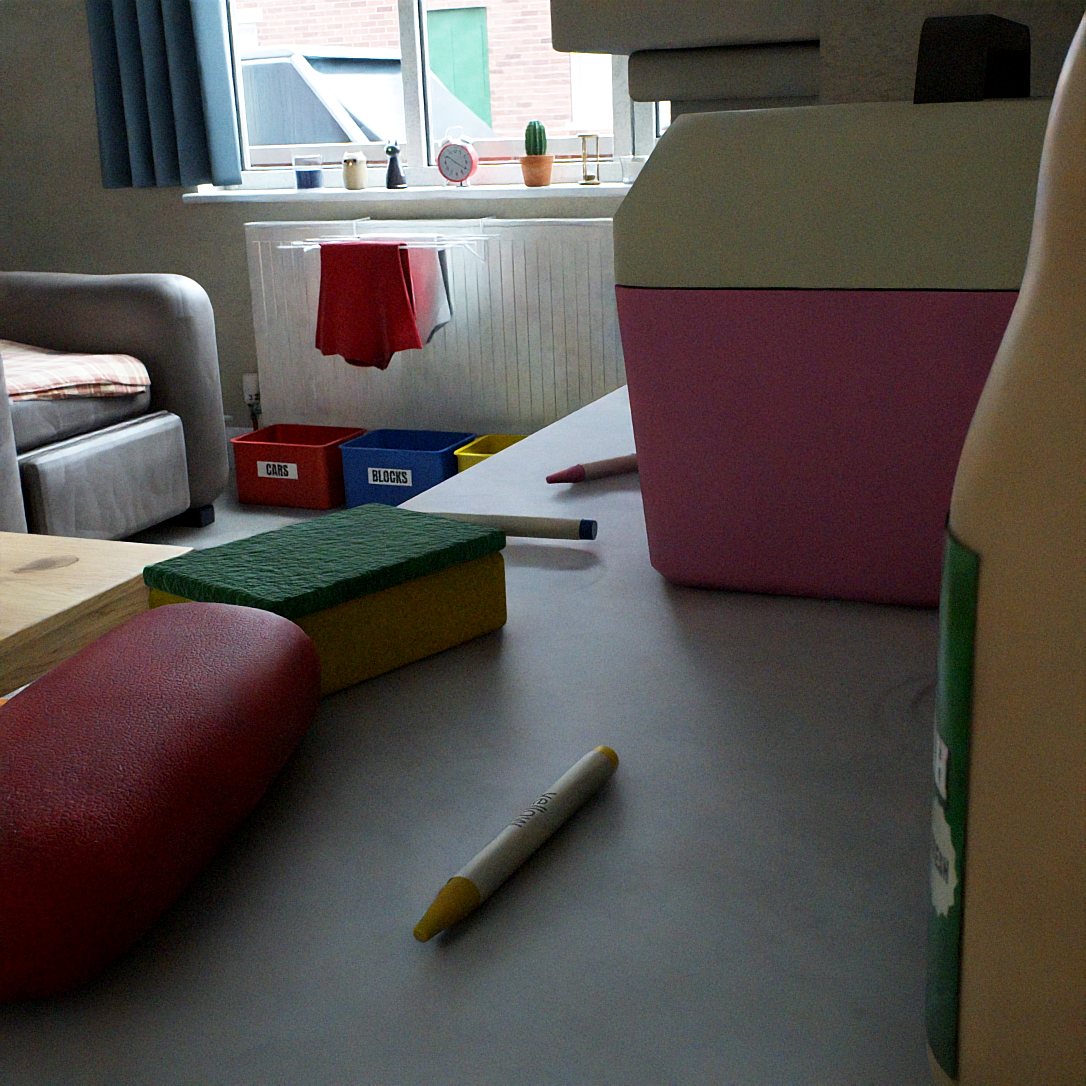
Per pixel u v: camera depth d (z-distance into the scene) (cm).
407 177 406.5
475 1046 27.6
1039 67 88.7
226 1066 27.3
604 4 101.3
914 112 46.3
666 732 41.0
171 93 394.7
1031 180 44.5
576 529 58.4
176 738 33.1
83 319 362.6
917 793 36.8
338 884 33.6
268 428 407.1
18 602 181.5
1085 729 21.0
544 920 31.8
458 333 389.3
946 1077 24.4
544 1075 26.7
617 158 383.3
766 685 44.0
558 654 47.2
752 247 47.6
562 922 31.7
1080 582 20.6
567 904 32.4
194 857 32.2
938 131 45.8
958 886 23.2
